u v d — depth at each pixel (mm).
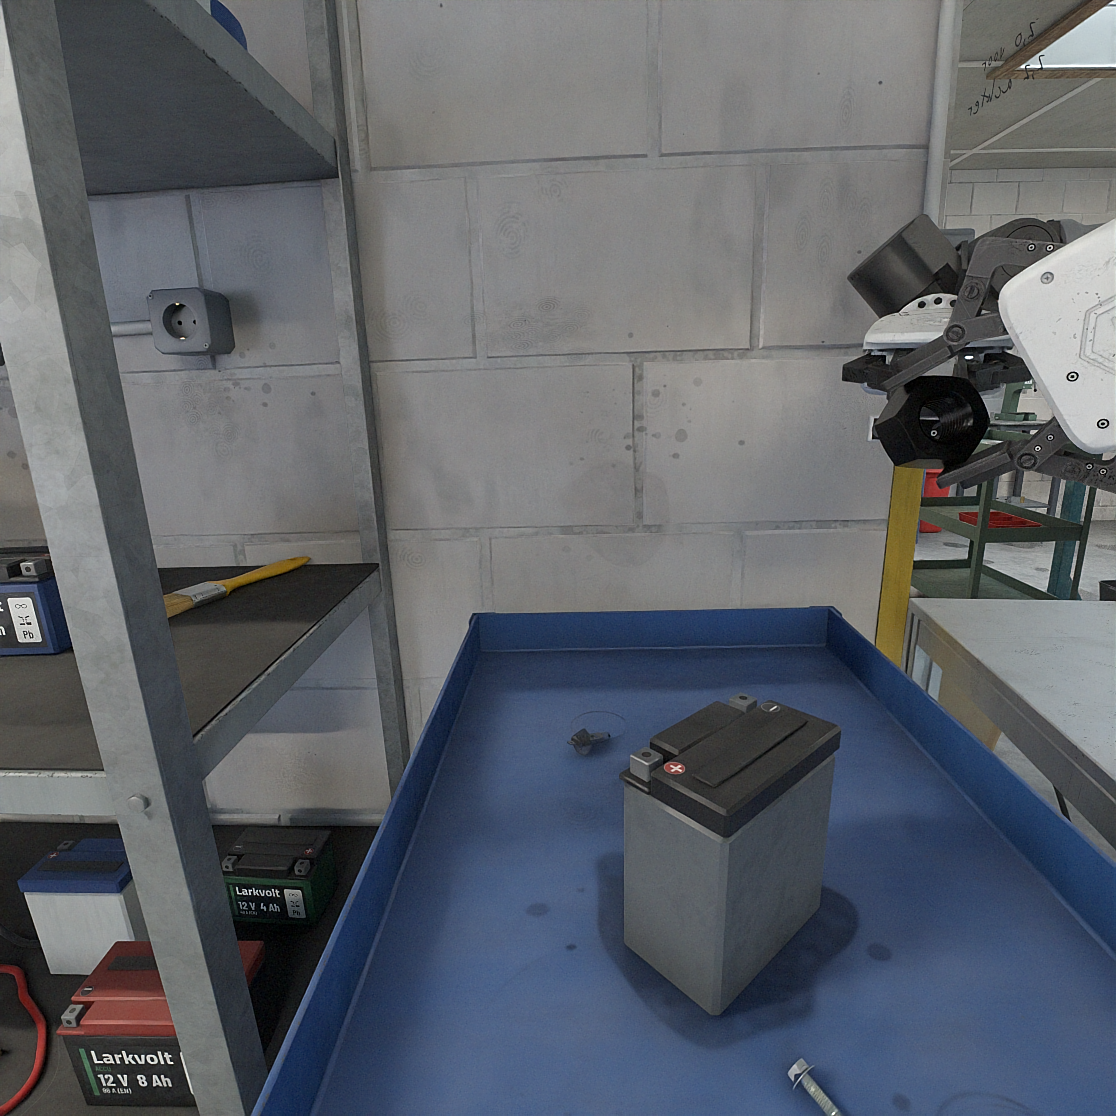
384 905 407
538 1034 325
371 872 385
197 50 428
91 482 324
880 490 787
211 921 415
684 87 680
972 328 338
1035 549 4149
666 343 751
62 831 930
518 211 719
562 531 821
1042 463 343
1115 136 3672
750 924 331
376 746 908
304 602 675
